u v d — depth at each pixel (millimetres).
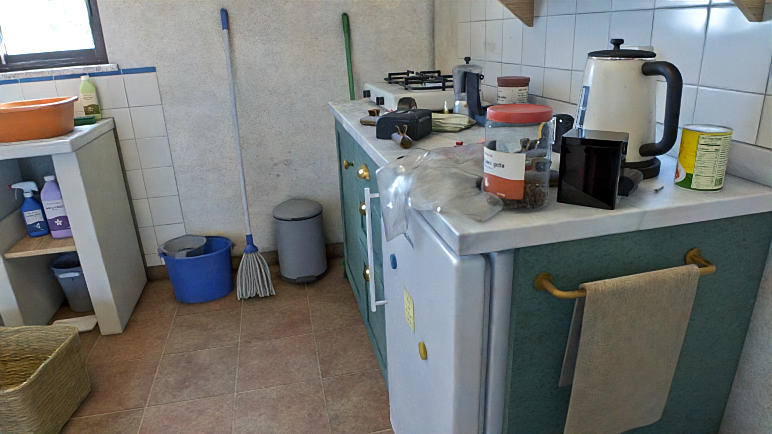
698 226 778
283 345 1970
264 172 2505
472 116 1491
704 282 824
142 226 2449
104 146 2126
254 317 2177
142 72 2214
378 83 1970
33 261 2111
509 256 739
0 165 1951
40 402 1445
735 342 899
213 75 2295
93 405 1657
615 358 742
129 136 2294
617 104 841
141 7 2129
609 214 718
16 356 1702
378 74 2470
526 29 1568
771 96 797
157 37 2185
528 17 1512
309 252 2415
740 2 777
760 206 784
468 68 1438
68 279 2181
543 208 750
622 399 781
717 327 872
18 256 1896
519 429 838
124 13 2121
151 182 2388
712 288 834
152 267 2525
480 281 742
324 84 2427
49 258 2264
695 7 925
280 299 2320
